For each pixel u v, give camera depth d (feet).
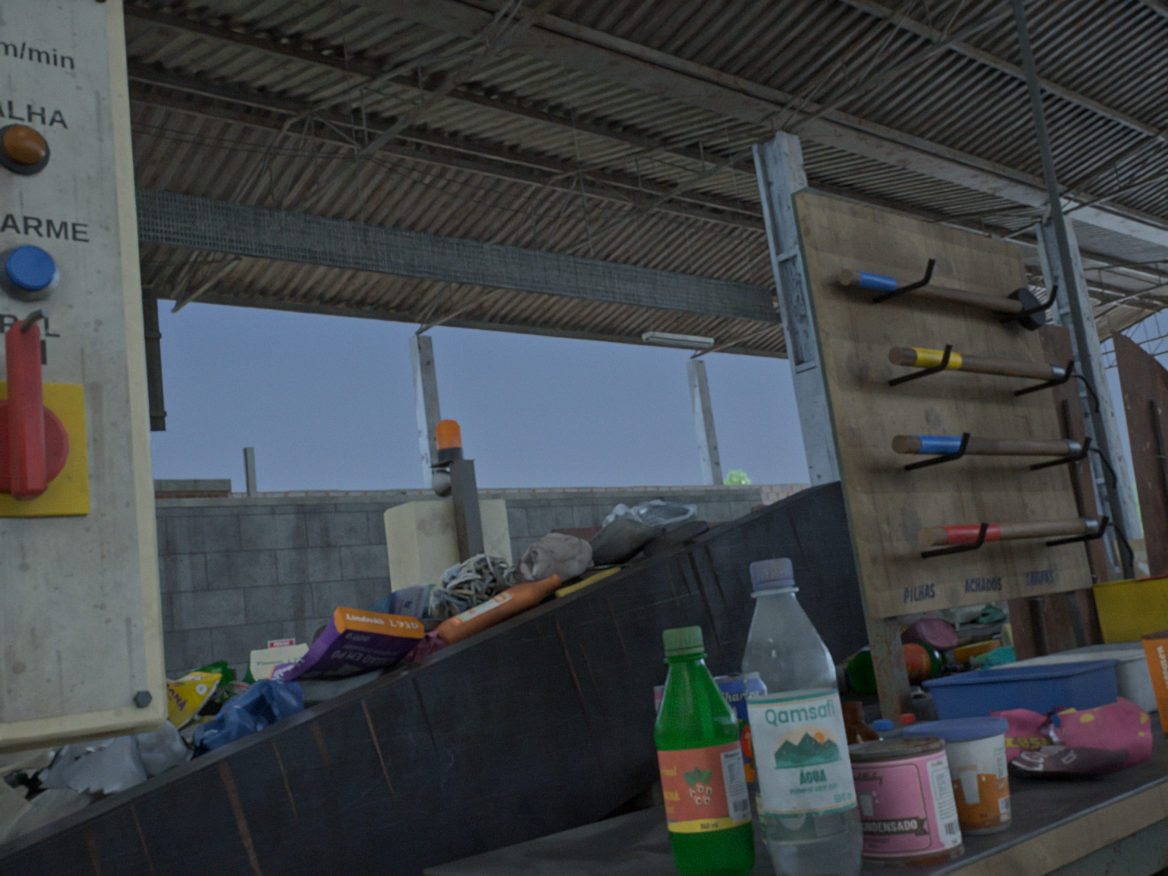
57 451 1.893
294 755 4.597
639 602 5.987
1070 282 8.039
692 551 6.328
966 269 5.883
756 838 3.111
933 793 2.571
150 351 55.468
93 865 4.032
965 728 2.772
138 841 4.147
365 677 6.020
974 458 5.512
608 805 5.554
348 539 21.913
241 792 4.426
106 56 2.164
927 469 5.227
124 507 1.993
